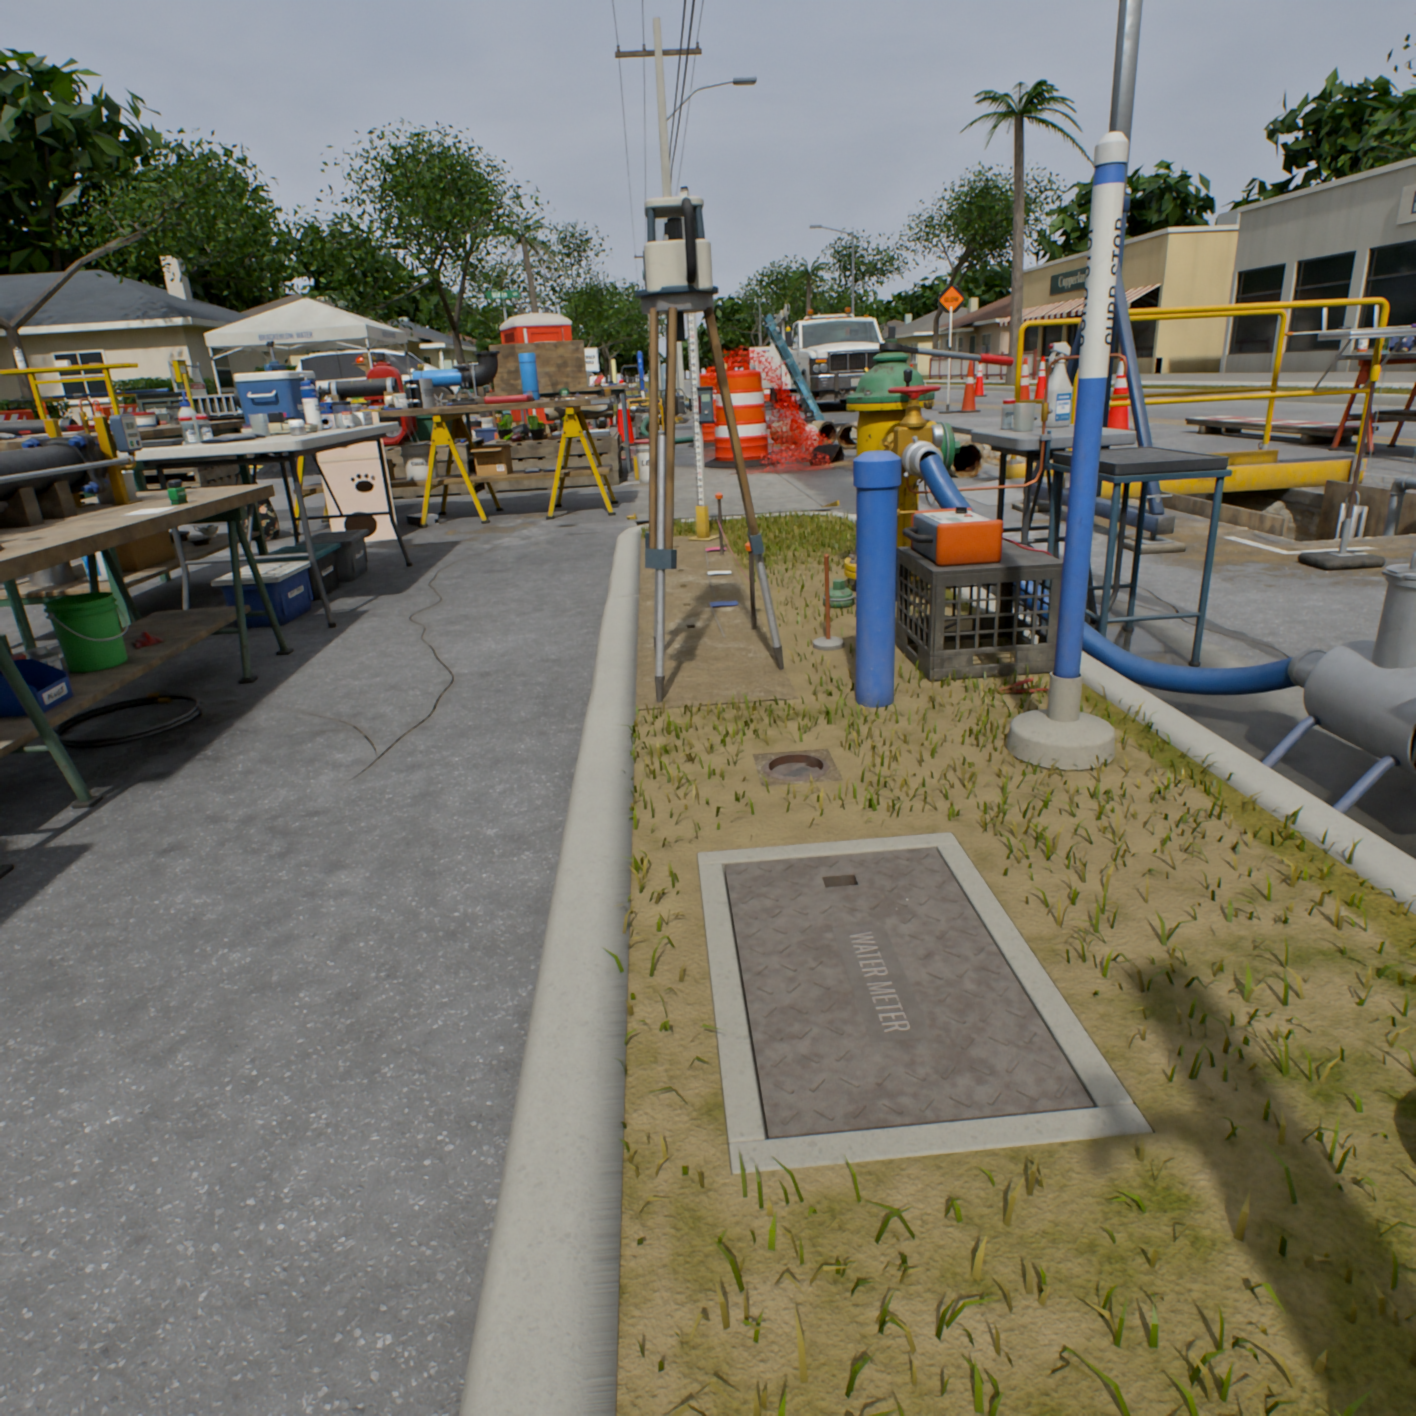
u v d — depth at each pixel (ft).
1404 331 17.572
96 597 8.686
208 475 27.037
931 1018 3.634
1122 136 4.731
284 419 13.162
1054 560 7.261
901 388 8.859
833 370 63.903
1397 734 5.550
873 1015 3.667
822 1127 3.140
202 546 14.759
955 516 7.536
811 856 4.902
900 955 4.034
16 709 7.293
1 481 7.371
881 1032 3.571
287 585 12.647
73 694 7.796
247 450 11.230
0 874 6.120
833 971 3.953
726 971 3.978
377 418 18.755
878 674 6.875
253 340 56.592
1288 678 6.818
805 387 46.142
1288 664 6.813
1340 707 6.013
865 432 9.887
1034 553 7.562
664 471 6.947
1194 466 8.214
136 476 15.649
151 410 43.803
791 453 32.081
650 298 6.764
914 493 9.569
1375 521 17.293
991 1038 3.503
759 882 4.677
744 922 4.343
